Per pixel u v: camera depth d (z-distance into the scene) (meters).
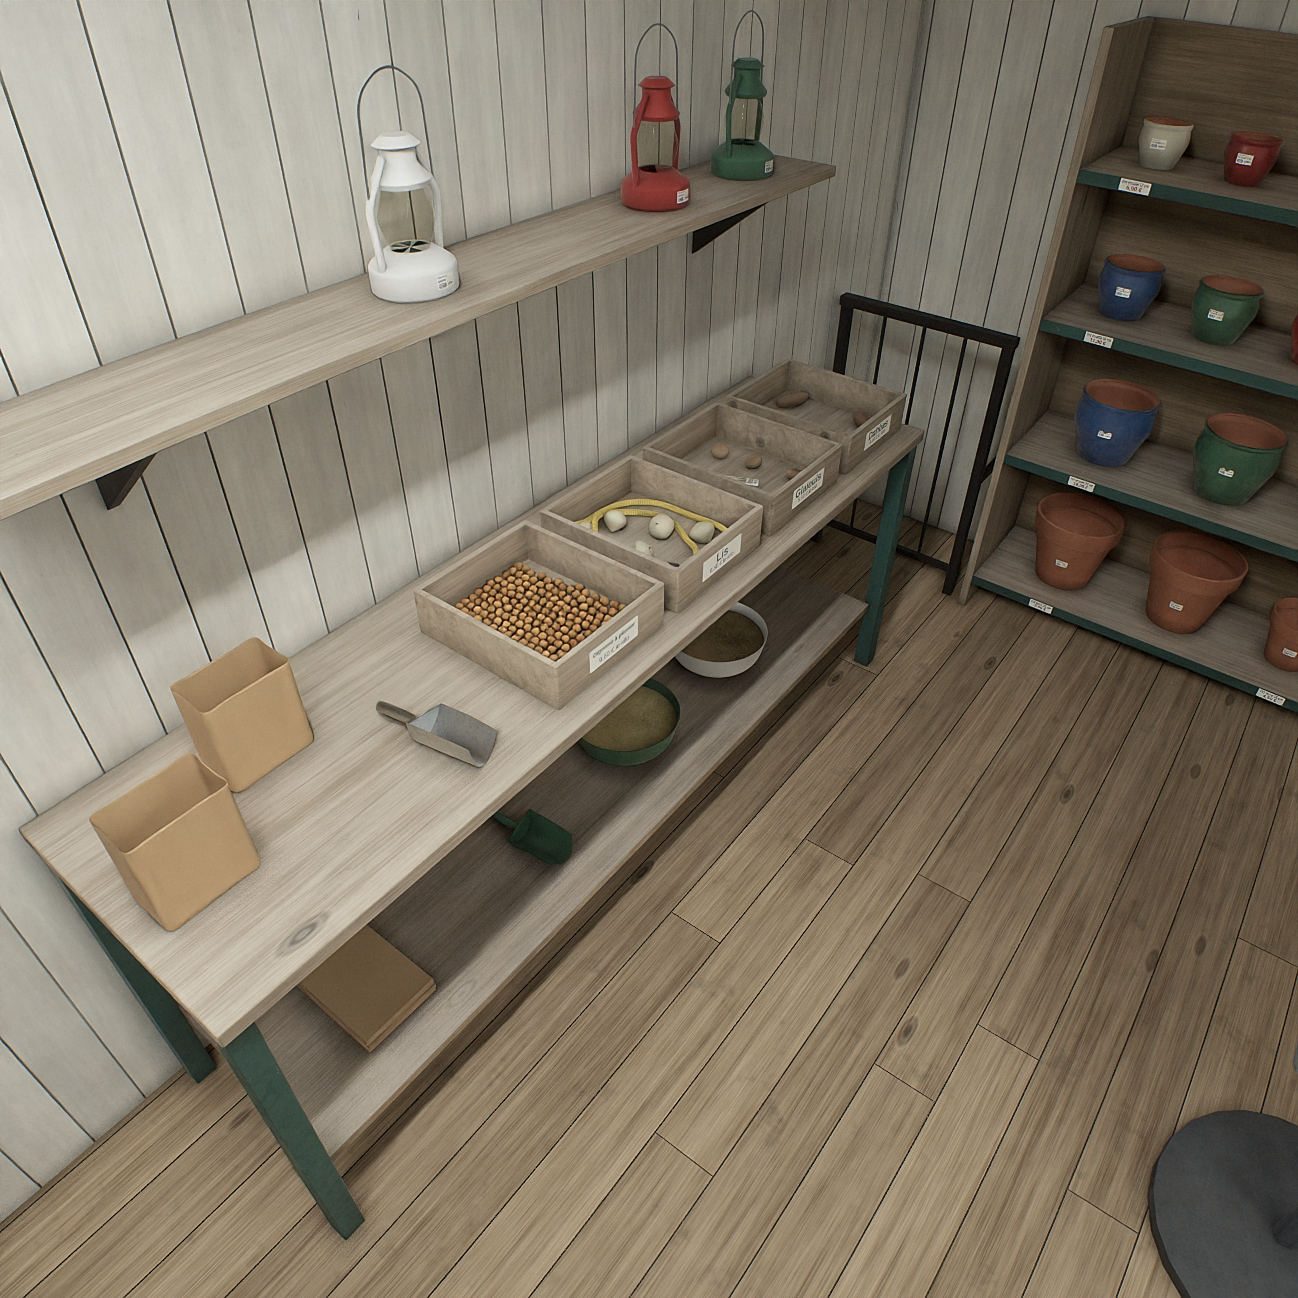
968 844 2.303
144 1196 1.660
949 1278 1.577
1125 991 1.997
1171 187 2.099
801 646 2.534
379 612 1.761
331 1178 1.488
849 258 2.789
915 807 2.393
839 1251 1.612
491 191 1.608
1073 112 2.463
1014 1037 1.918
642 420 2.258
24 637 1.260
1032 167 2.597
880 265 2.982
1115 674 2.792
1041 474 2.655
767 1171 1.716
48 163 1.057
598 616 1.714
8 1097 1.529
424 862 1.331
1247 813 2.379
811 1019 1.950
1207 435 2.439
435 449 1.750
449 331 1.661
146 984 1.612
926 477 3.323
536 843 2.020
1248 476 2.394
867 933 2.110
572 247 1.569
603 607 1.731
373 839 1.355
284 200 1.313
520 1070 1.861
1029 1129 1.773
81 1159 1.705
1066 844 2.304
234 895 1.277
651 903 2.168
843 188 2.591
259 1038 1.202
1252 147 2.061
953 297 2.931
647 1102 1.814
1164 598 2.701
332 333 1.278
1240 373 2.209
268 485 1.486
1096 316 2.458
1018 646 2.889
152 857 1.153
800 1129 1.776
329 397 1.520
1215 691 2.737
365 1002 1.694
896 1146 1.751
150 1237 1.607
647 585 1.694
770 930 2.115
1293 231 2.291
